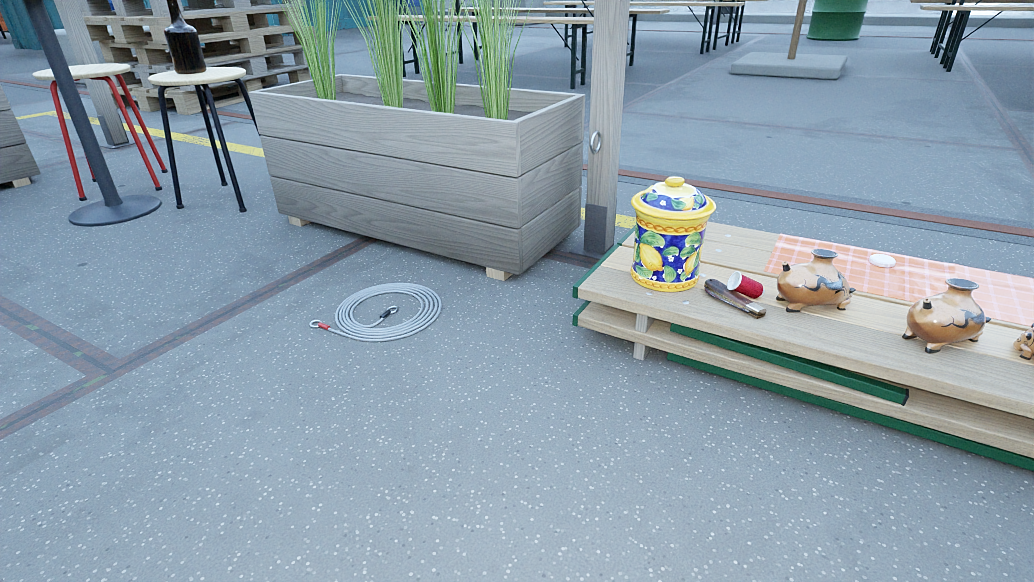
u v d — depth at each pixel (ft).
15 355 4.312
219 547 2.812
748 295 3.812
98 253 5.914
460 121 4.660
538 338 4.365
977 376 3.068
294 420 3.611
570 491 3.071
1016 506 2.926
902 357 3.230
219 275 5.414
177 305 4.928
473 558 2.730
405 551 2.771
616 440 3.398
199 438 3.487
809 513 2.915
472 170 4.856
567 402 3.708
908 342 3.358
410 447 3.383
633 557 2.717
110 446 3.443
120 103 7.162
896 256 4.326
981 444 3.138
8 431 3.577
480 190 4.868
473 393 3.807
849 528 2.832
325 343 4.366
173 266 5.606
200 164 8.717
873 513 2.907
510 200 4.750
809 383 3.461
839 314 3.644
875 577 2.602
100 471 3.268
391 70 5.727
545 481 3.135
